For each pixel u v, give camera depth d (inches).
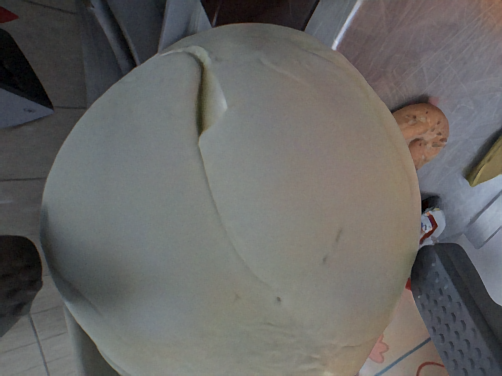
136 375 3.02
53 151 37.81
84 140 2.45
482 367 3.52
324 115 3.21
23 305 2.55
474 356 3.59
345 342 3.37
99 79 27.11
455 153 19.75
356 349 3.56
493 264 34.63
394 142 4.16
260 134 2.72
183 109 2.56
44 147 37.04
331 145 3.15
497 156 22.68
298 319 3.01
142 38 24.03
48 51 31.31
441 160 19.34
